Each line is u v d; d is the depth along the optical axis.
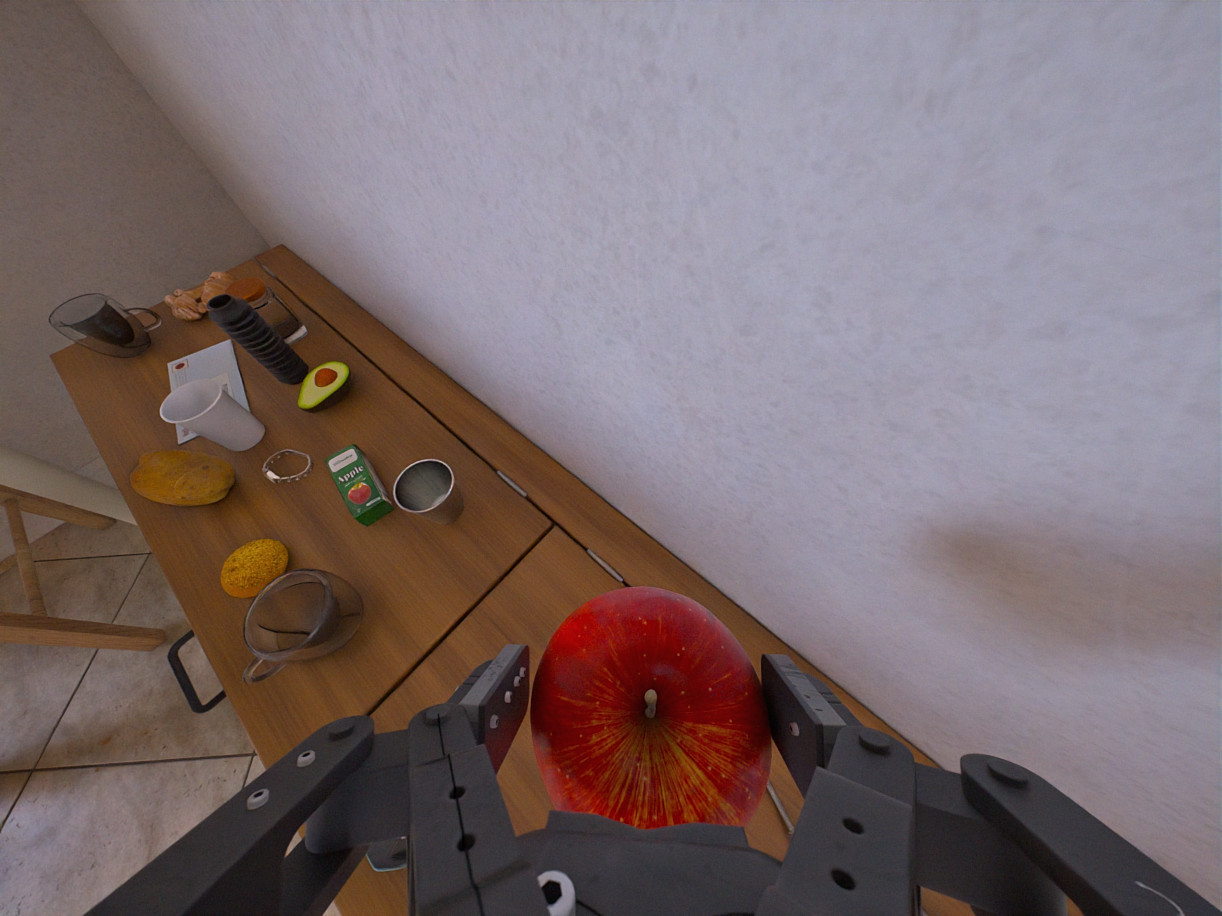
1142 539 0.141
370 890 0.356
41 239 0.795
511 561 0.506
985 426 0.151
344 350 0.715
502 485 0.562
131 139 0.807
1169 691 0.174
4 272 0.784
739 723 0.099
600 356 0.305
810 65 0.117
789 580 0.343
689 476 0.338
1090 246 0.104
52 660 0.891
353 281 0.689
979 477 0.166
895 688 0.345
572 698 0.101
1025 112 0.097
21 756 0.801
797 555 0.306
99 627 0.798
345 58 0.269
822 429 0.206
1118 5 0.080
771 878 0.051
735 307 0.191
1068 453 0.139
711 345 0.219
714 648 0.108
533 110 0.194
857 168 0.125
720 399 0.244
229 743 0.800
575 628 0.116
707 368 0.233
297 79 0.334
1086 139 0.093
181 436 0.623
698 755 0.098
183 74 0.545
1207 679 0.159
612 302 0.251
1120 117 0.089
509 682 0.108
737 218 0.161
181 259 0.958
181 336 0.749
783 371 0.197
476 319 0.425
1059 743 0.247
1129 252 0.100
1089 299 0.110
